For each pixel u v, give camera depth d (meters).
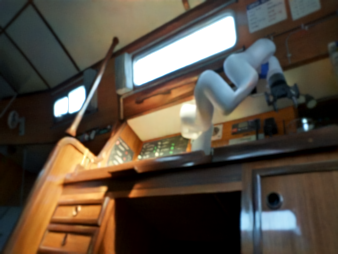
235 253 1.268
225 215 0.869
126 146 1.732
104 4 1.672
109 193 0.994
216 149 0.771
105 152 1.529
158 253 1.160
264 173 0.632
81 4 1.728
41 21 1.937
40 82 2.446
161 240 1.199
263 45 0.949
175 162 0.846
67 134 1.328
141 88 1.689
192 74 1.448
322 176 0.552
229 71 0.866
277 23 1.181
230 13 1.336
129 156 1.743
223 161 0.735
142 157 1.759
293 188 0.575
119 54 1.854
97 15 1.746
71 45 2.005
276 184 0.604
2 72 2.526
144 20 1.656
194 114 1.007
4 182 2.870
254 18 1.252
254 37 1.243
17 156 2.839
